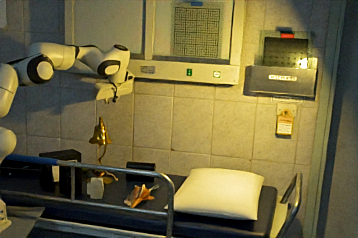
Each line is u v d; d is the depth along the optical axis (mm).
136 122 2481
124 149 2532
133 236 1858
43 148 2651
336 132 2403
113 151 2550
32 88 2585
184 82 2371
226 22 2185
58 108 2573
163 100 2418
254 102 2308
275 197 2135
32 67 1710
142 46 2307
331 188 2471
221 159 2412
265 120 2314
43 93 2576
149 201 2003
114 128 2519
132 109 2471
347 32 2288
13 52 2566
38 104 2598
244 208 1796
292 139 2302
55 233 2755
